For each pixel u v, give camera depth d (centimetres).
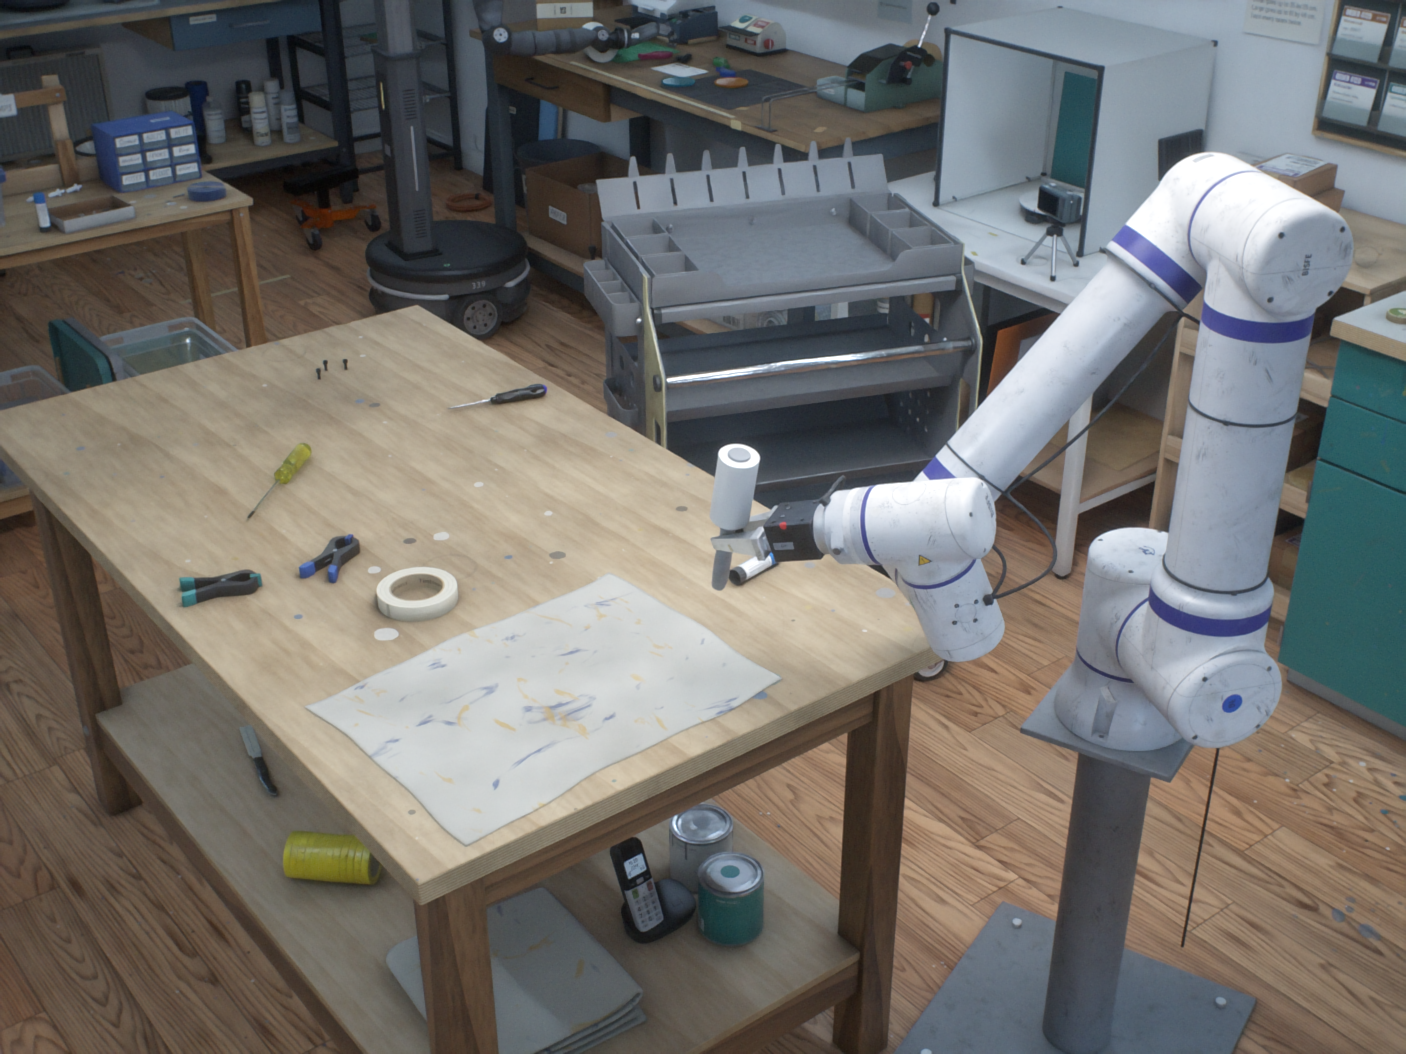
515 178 677.5
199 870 299.4
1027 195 436.9
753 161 570.6
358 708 223.8
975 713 371.4
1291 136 405.5
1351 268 361.1
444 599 243.8
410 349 331.0
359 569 256.0
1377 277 356.4
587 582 252.9
